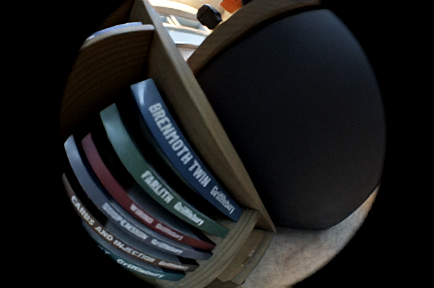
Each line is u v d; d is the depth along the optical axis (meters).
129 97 0.144
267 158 0.130
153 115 0.083
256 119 0.109
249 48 0.067
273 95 0.083
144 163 0.072
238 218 0.145
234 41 0.068
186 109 0.096
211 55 0.084
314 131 0.072
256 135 0.121
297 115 0.078
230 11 0.140
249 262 0.146
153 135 0.081
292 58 0.052
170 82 0.087
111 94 0.087
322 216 0.104
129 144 0.064
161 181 0.080
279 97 0.080
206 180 0.116
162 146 0.086
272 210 0.219
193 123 0.102
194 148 0.136
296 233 0.206
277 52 0.056
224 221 0.152
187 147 0.106
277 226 0.305
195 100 0.083
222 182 0.151
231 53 0.079
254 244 0.195
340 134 0.050
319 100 0.056
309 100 0.063
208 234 0.131
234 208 0.143
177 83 0.082
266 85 0.081
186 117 0.104
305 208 0.132
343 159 0.053
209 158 0.126
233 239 0.106
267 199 0.195
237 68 0.087
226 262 0.063
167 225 0.070
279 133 0.100
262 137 0.117
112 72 0.056
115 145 0.053
